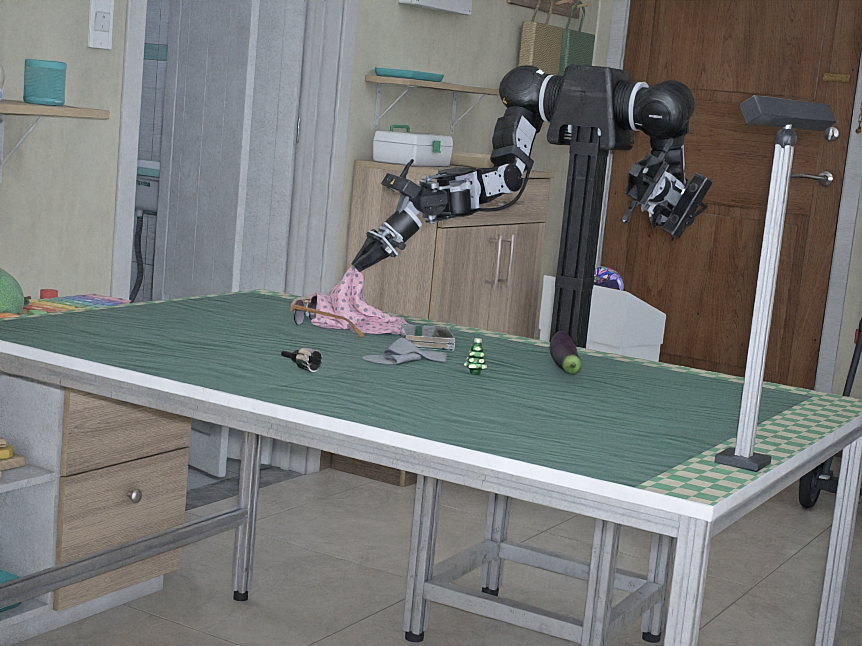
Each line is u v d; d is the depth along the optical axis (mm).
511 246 4302
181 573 3248
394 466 1875
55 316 2470
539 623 2814
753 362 1839
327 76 4006
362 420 1901
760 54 5106
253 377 2114
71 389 2719
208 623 2964
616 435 1956
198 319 2579
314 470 4204
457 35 4533
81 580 2634
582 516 4018
